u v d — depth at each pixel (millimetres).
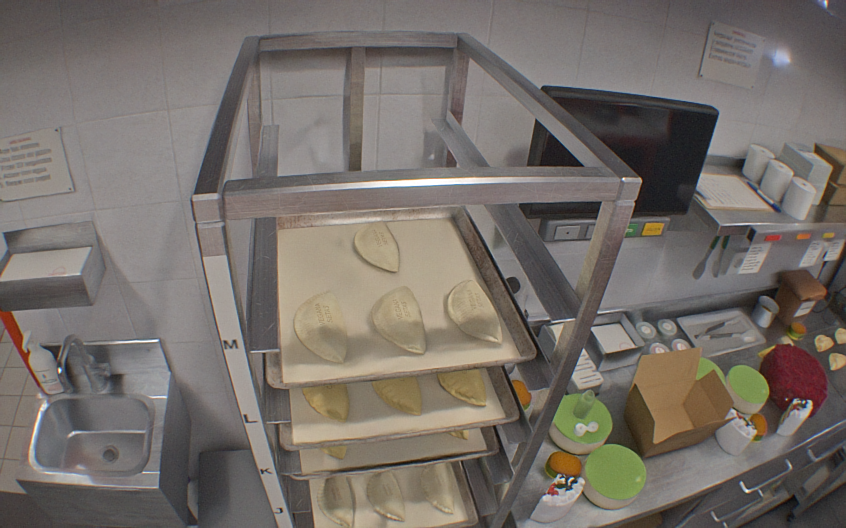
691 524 1253
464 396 718
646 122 852
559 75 981
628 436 1170
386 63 906
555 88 798
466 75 889
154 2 732
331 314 652
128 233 1001
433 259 798
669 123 861
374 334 666
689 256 1397
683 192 972
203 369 1289
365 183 395
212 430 1453
